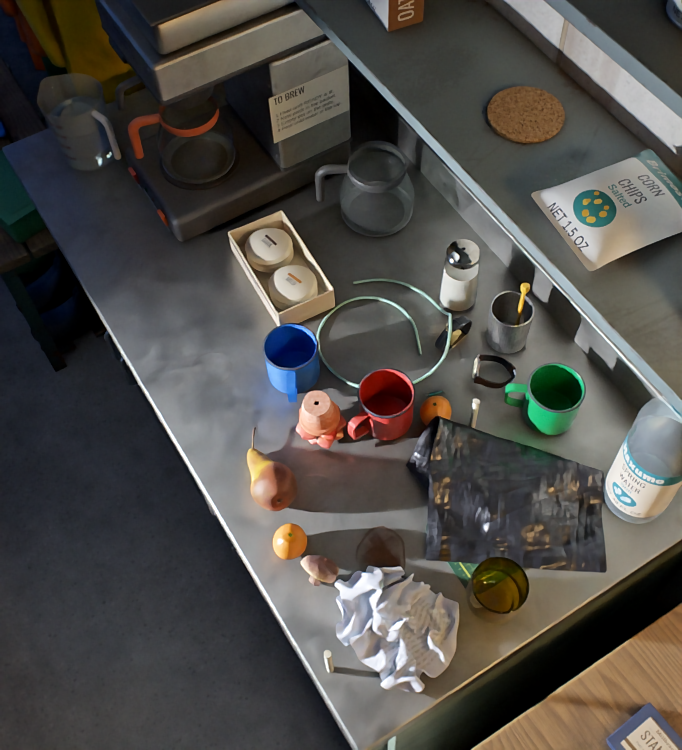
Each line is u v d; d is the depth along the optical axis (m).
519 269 1.594
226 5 1.341
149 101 1.867
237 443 1.457
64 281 2.615
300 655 1.285
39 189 1.746
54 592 2.236
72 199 1.732
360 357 1.537
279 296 1.553
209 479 1.425
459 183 1.636
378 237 1.671
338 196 1.725
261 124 1.637
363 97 1.817
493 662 1.272
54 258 2.604
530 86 1.239
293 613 1.313
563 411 1.383
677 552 1.473
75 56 1.925
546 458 1.407
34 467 2.413
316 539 1.370
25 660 2.152
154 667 2.139
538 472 1.393
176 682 2.120
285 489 1.348
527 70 1.256
